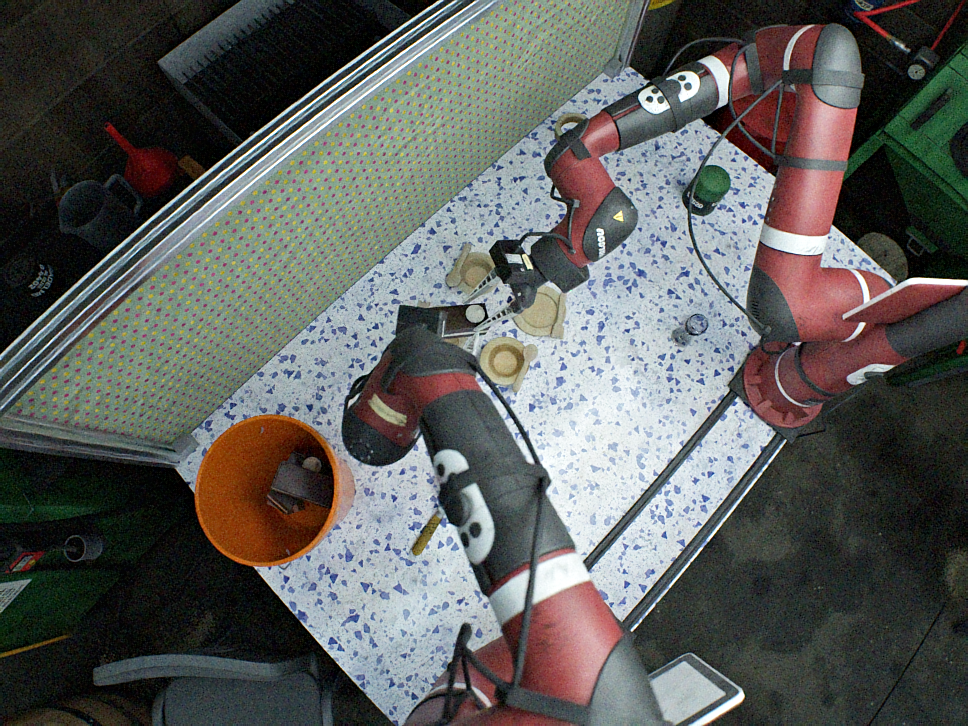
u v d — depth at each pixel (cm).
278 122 71.2
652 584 106.6
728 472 113.2
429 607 105.4
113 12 108.9
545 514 43.4
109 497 137.9
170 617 177.3
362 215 106.6
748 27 200.5
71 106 116.6
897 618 176.1
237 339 103.7
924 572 180.7
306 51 128.6
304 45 125.3
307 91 124.7
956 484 190.2
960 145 117.0
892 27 158.3
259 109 123.3
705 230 130.3
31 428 70.2
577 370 119.9
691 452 112.5
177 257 75.3
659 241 129.3
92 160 131.5
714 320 123.4
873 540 184.8
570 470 113.5
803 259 78.4
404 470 113.5
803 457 194.4
